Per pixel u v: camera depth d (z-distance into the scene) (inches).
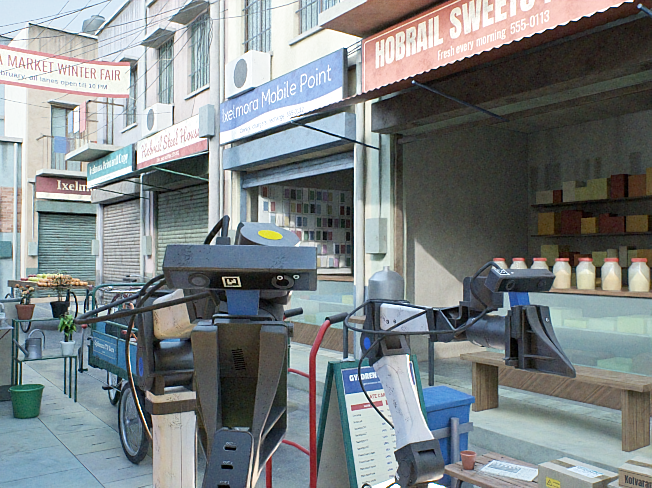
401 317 49.18
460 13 206.64
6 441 171.46
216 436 17.61
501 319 39.86
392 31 234.29
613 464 136.99
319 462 99.91
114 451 162.50
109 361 160.57
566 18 174.46
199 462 153.79
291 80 292.32
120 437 159.72
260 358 19.25
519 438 156.56
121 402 160.43
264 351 19.25
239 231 23.65
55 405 212.77
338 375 94.54
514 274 38.32
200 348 19.22
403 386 50.01
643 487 75.66
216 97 319.17
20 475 144.85
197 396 20.28
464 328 40.86
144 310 23.83
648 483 75.27
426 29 219.54
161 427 32.56
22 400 194.89
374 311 51.17
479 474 95.05
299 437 175.15
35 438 174.22
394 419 49.90
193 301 25.85
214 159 318.22
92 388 240.17
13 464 152.51
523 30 186.13
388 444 96.18
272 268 19.20
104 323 176.22
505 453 159.66
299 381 238.80
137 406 35.29
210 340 19.20
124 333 167.11
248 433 17.73
